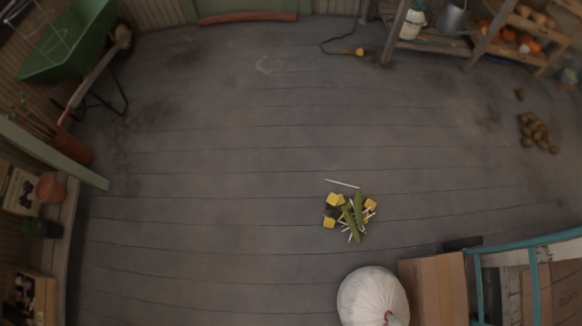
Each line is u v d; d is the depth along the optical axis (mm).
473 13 1486
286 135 1290
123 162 1237
